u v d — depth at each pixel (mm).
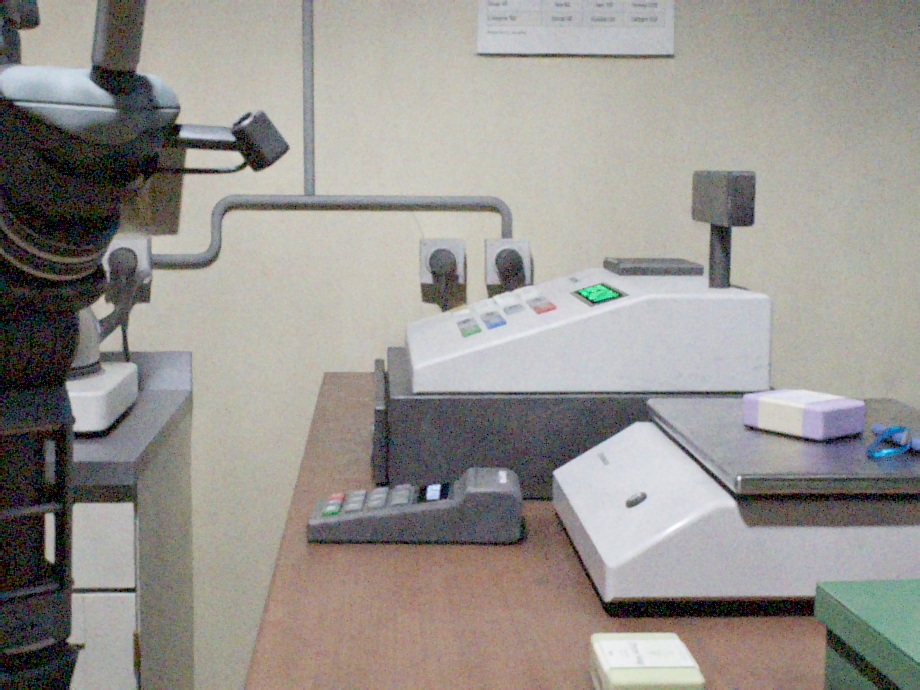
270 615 974
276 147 687
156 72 2075
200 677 2197
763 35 2120
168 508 1916
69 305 711
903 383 2202
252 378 2142
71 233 668
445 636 933
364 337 2144
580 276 1590
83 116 629
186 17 2068
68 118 628
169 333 2126
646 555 963
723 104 2130
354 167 2110
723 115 2132
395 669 872
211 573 2177
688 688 787
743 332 1312
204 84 2082
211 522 2167
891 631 745
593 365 1308
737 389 1319
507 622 963
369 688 840
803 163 2149
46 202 654
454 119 2109
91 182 649
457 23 2091
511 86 2108
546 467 1310
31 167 638
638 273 1519
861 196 2160
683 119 2129
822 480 953
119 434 1776
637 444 1188
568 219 2139
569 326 1302
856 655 788
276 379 2144
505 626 954
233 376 2140
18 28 886
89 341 1839
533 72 2107
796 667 882
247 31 2075
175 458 1982
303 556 1121
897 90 2143
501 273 2069
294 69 2086
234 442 2153
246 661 2198
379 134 2106
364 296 2136
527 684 848
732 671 873
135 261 2037
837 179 2155
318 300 2132
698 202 1406
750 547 966
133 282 1903
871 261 2174
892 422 1152
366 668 873
